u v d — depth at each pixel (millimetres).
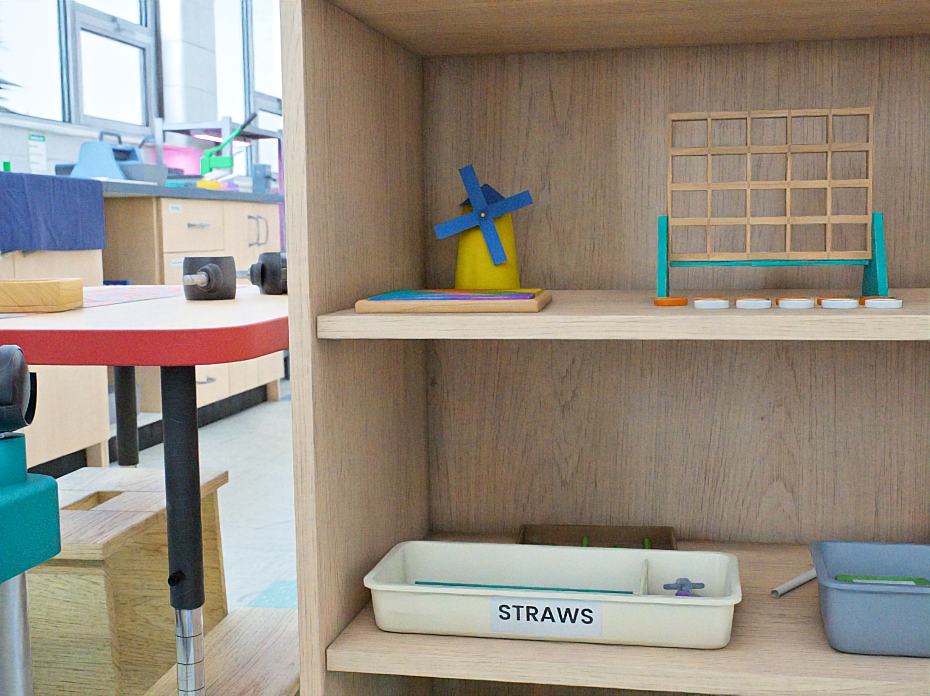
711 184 1019
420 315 896
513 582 1068
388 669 927
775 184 1009
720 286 1218
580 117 1229
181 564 1038
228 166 4605
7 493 799
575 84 1226
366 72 1047
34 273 3035
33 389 847
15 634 841
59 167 3874
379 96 1090
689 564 1036
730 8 997
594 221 1237
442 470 1298
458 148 1258
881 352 1192
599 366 1252
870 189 994
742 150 1011
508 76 1239
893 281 1183
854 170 1180
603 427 1257
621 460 1257
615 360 1247
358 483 1028
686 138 1209
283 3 877
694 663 893
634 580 1046
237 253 4379
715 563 1032
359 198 1027
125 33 4992
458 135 1256
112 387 3784
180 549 1036
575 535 1232
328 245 942
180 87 5285
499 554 1070
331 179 949
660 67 1207
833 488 1216
